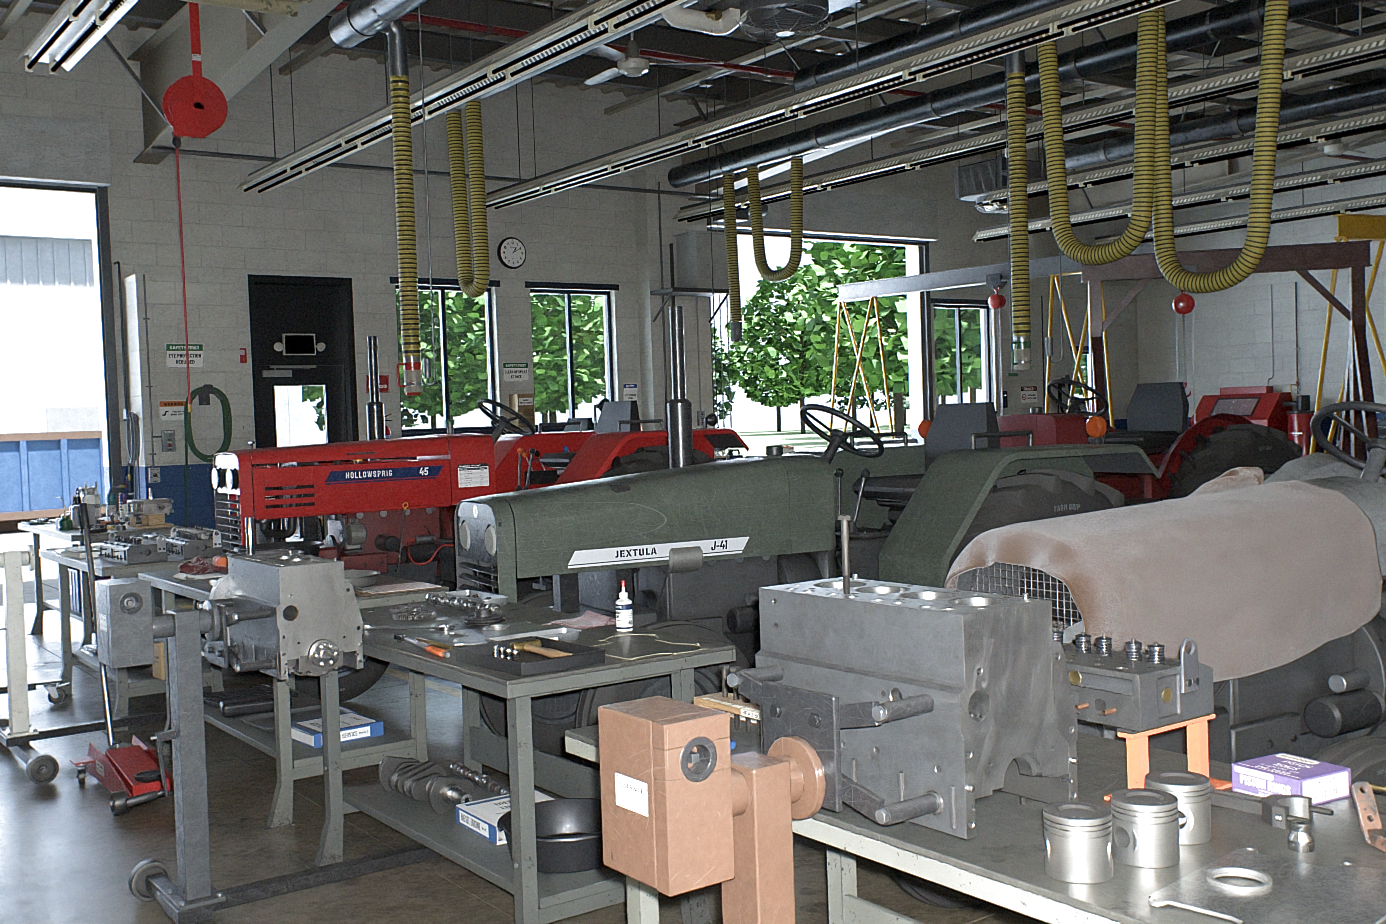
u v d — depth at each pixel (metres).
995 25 8.522
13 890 4.552
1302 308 19.124
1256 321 19.688
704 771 1.861
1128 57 10.256
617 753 1.921
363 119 10.352
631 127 15.821
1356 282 10.722
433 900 4.290
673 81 14.595
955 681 1.962
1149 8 7.727
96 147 12.181
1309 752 3.773
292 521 7.732
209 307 12.507
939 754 1.986
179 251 12.886
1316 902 1.734
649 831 1.864
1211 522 3.474
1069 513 5.659
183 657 3.927
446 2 11.728
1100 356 11.055
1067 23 8.011
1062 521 3.364
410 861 4.354
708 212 14.973
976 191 16.217
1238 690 3.572
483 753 4.872
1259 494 3.745
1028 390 19.842
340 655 4.015
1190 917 1.716
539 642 3.826
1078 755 2.511
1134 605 3.198
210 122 9.019
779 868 1.993
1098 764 2.445
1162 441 9.157
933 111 11.862
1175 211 20.671
